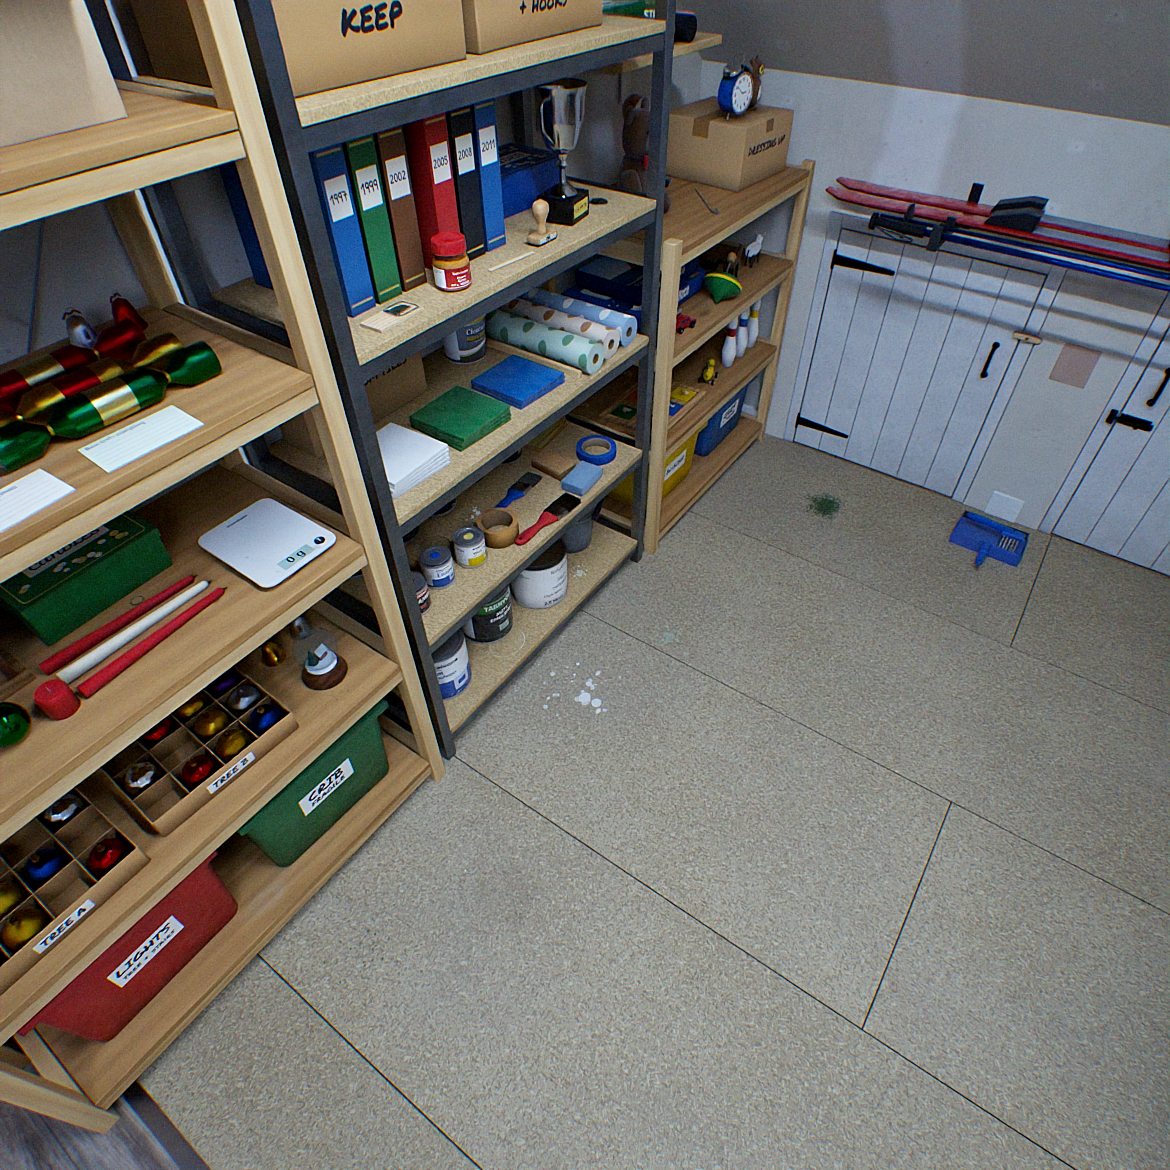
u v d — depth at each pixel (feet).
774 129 6.585
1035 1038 4.594
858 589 7.458
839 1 5.671
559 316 5.684
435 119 3.753
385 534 4.288
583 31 4.142
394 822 5.673
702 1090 4.418
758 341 8.494
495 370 5.405
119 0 3.240
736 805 5.769
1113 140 5.789
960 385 7.674
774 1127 4.281
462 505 6.155
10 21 2.156
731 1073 4.481
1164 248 5.744
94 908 3.667
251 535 4.018
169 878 3.853
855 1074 4.470
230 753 4.164
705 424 7.930
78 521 2.710
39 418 2.937
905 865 5.414
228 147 2.601
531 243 4.539
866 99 6.632
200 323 3.688
